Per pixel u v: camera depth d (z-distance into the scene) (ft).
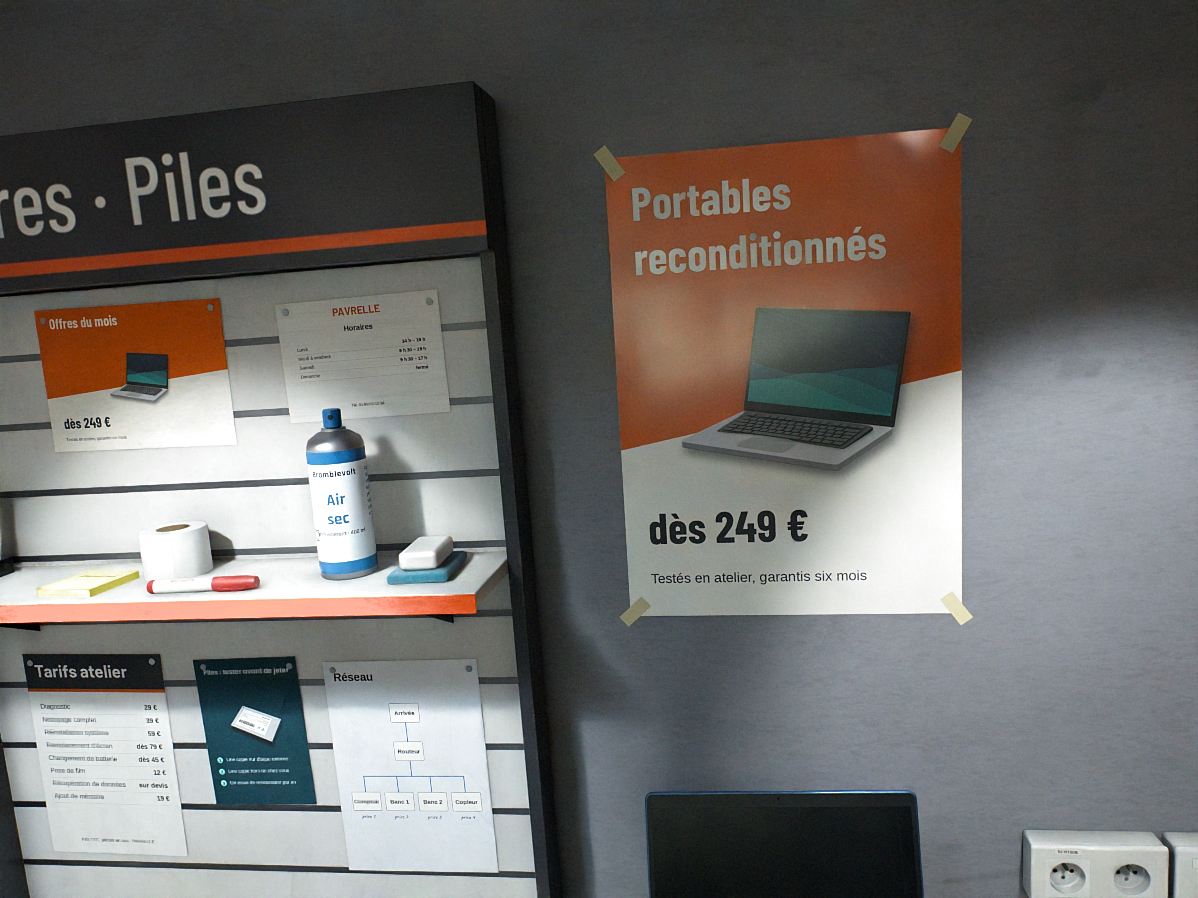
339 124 3.193
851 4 3.178
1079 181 3.159
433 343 3.490
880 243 3.280
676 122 3.328
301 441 3.641
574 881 3.879
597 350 3.504
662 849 3.513
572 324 3.502
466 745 3.738
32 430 3.814
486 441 3.525
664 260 3.404
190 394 3.675
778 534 3.503
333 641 3.760
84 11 3.595
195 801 3.983
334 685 3.786
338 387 3.575
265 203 3.279
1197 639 3.342
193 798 3.982
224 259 3.336
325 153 3.217
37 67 3.661
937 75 3.173
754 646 3.597
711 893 3.474
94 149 3.344
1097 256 3.188
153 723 3.946
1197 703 3.378
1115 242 3.173
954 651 3.482
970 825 3.581
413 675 3.724
